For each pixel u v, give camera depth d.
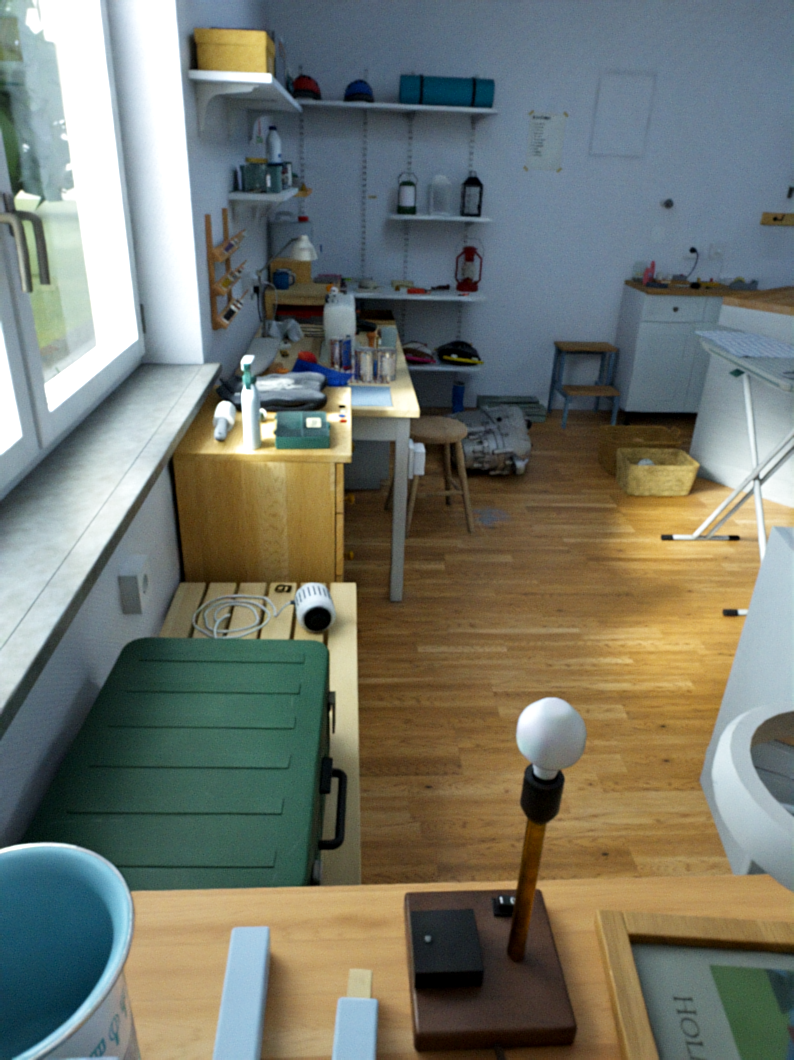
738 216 4.606
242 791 0.985
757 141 4.426
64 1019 0.553
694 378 4.632
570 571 3.033
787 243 4.695
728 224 4.624
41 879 0.493
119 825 0.928
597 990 0.592
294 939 0.621
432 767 2.019
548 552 3.175
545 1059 0.544
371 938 0.624
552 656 2.500
